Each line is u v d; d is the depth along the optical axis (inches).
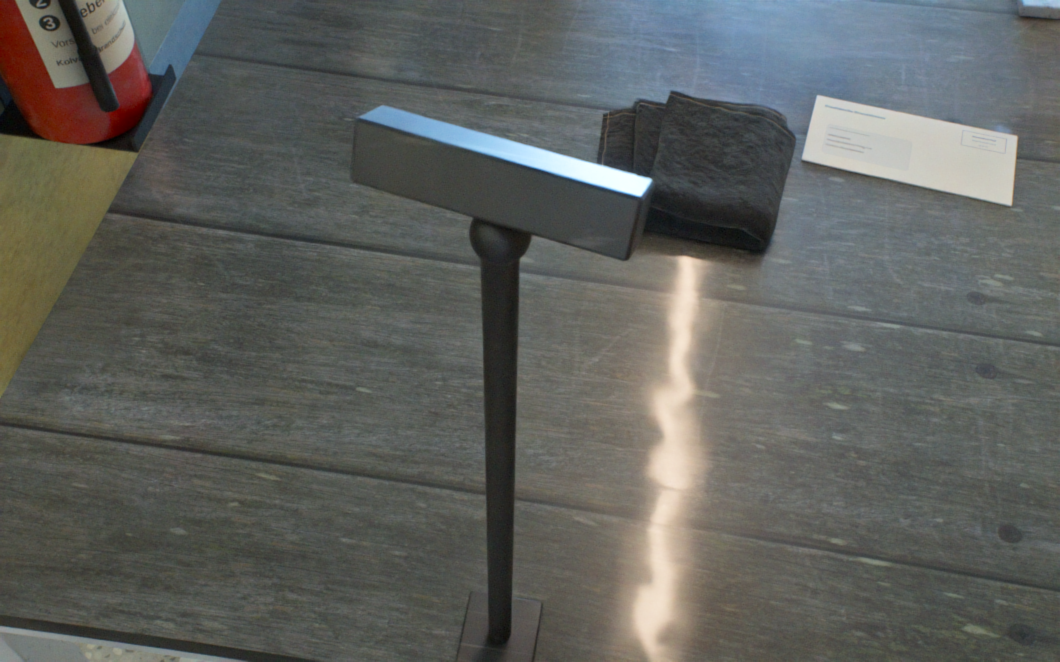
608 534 35.31
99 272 41.47
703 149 44.64
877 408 38.60
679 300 41.37
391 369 39.07
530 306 41.01
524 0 52.41
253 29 50.46
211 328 40.00
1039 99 48.75
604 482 36.47
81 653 42.31
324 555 34.65
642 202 16.19
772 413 38.34
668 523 35.61
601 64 49.71
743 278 42.12
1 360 56.14
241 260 42.02
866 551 35.23
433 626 33.31
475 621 32.95
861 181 45.49
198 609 33.52
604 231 16.50
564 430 37.68
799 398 38.76
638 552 34.96
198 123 46.57
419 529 35.26
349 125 46.80
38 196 57.54
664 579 34.43
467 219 43.66
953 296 41.81
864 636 33.53
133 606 33.56
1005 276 42.48
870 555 35.15
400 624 33.33
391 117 17.35
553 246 42.89
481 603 33.29
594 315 40.82
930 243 43.45
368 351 39.54
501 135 46.70
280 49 49.68
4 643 36.93
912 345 40.34
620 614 33.69
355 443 37.16
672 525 35.57
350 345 39.68
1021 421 38.44
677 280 41.97
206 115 46.89
